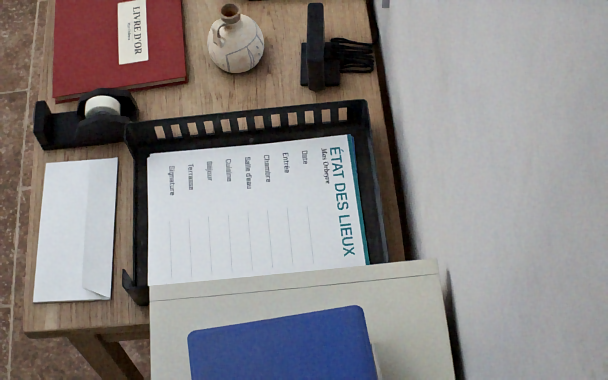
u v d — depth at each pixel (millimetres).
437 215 983
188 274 1205
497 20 599
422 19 945
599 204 422
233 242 1224
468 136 753
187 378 876
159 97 1357
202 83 1365
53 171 1299
